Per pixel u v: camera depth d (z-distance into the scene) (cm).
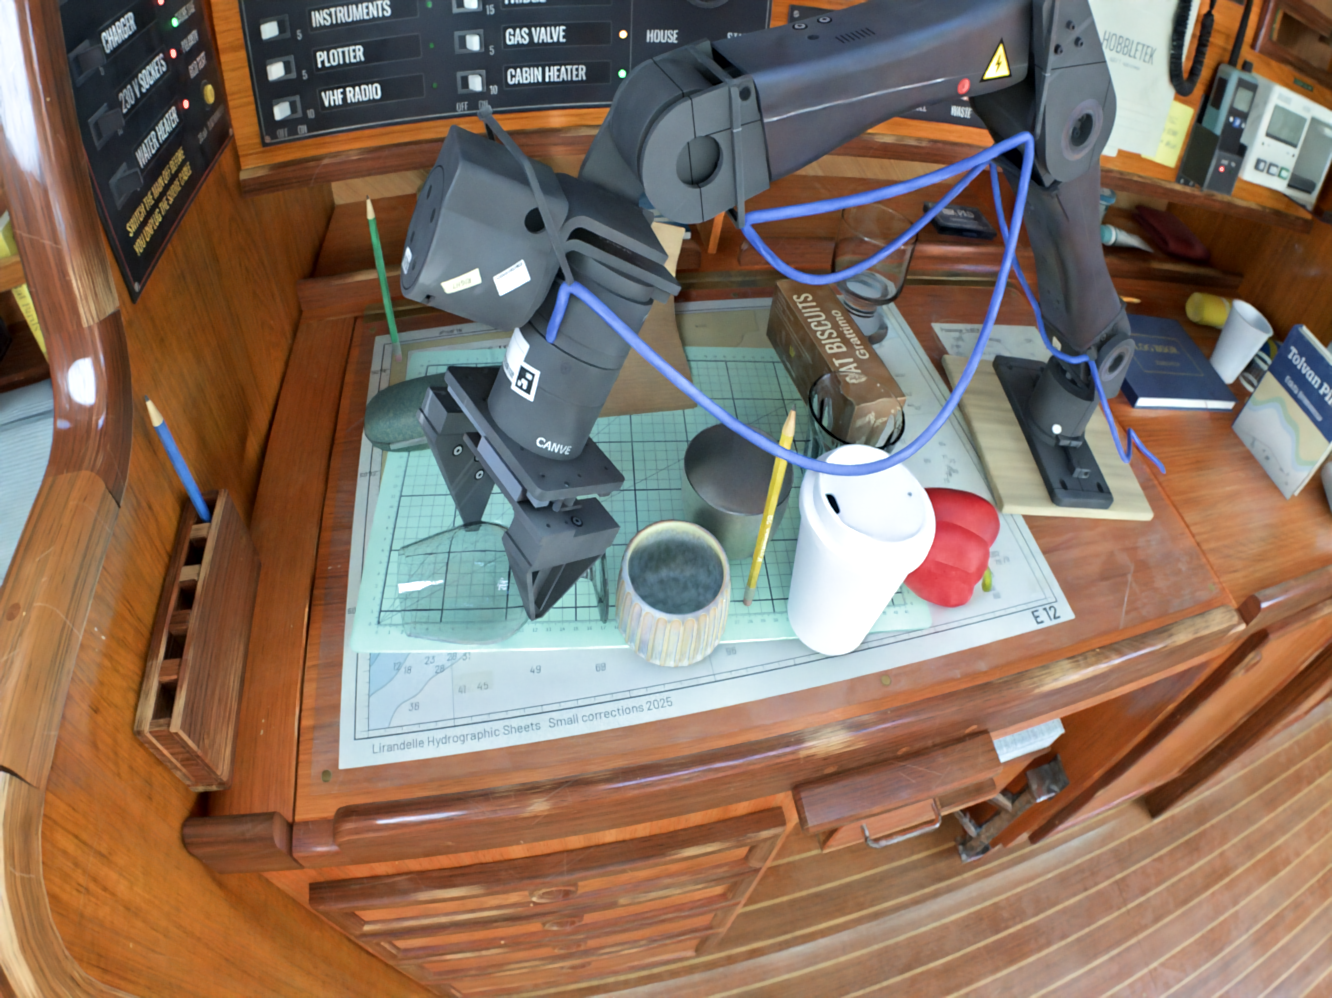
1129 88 61.0
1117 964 110.2
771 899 117.3
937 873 121.4
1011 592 54.5
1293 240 85.7
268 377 58.6
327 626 47.1
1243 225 95.3
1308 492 68.0
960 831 126.5
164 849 32.5
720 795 43.6
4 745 20.2
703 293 74.9
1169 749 92.1
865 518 41.3
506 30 50.4
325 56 47.5
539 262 30.5
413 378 62.5
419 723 43.8
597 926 65.7
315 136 51.2
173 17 36.2
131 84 31.9
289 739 41.8
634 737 44.9
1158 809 126.5
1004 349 75.2
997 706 45.8
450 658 46.8
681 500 56.5
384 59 49.1
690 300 73.9
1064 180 36.7
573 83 54.6
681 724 45.7
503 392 36.2
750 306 74.2
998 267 86.5
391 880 48.1
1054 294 50.5
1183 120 67.6
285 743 41.6
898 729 43.9
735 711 46.6
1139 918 115.5
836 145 31.4
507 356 36.2
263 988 40.9
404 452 57.0
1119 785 98.6
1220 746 109.9
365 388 62.0
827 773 45.7
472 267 28.9
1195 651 53.7
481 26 49.7
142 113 33.6
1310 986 103.5
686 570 50.9
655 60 30.5
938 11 29.3
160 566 36.9
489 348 66.5
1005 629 52.2
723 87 27.6
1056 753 98.2
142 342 35.7
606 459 40.8
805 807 44.7
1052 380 60.2
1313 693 89.1
